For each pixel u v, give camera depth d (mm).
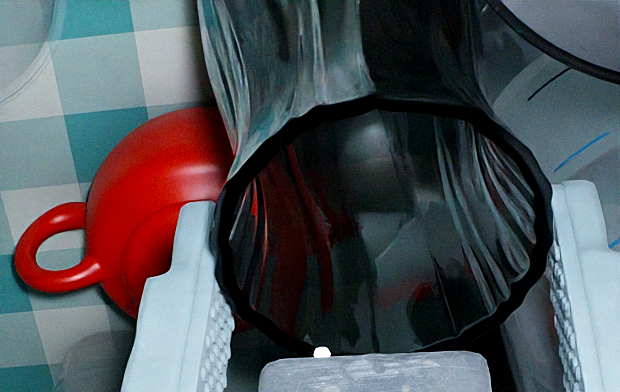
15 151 442
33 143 440
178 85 425
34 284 422
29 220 465
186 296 225
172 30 409
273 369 159
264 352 520
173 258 238
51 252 477
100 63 417
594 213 229
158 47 414
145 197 399
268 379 158
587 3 226
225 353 235
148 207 400
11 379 527
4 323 503
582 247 221
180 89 427
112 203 404
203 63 419
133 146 408
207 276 230
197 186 396
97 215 410
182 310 223
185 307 223
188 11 404
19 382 528
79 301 496
